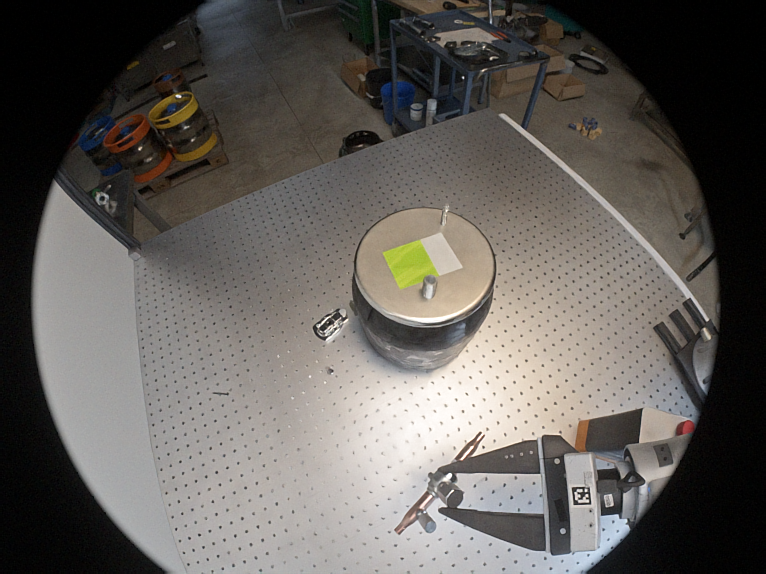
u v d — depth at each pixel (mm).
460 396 594
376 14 2457
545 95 2560
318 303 713
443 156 912
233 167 2377
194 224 868
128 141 1922
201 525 514
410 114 2127
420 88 2704
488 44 1388
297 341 674
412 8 1891
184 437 593
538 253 729
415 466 543
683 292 651
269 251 795
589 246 728
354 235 797
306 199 872
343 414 596
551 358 611
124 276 753
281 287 741
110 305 651
